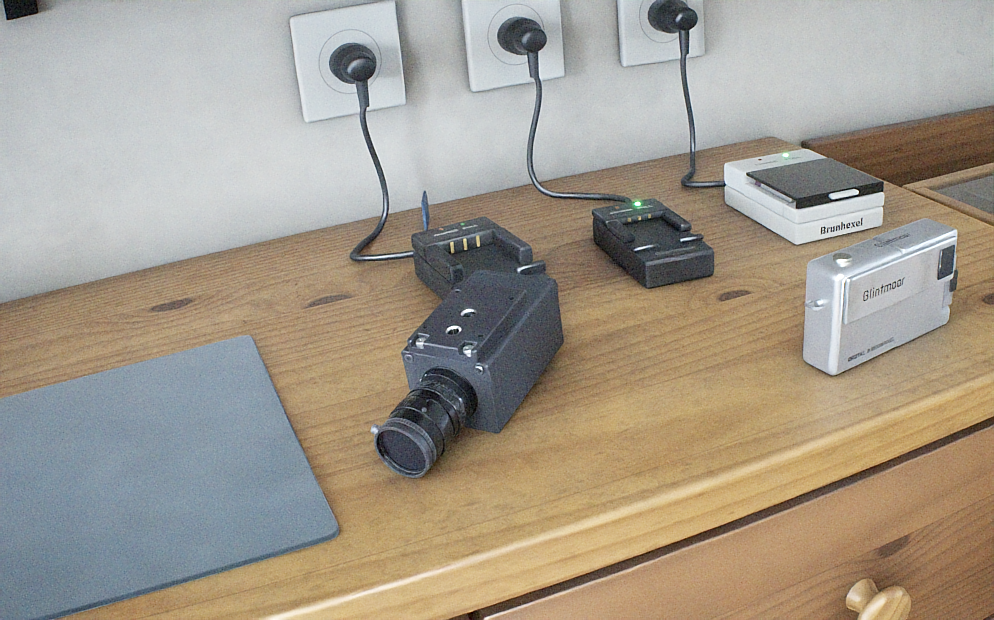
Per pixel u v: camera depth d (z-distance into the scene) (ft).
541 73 2.666
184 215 2.487
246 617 1.255
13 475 1.595
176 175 2.443
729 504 1.478
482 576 1.351
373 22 2.450
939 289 1.751
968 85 3.305
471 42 2.563
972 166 3.351
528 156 2.630
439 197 2.731
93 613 1.274
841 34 3.024
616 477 1.479
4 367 2.016
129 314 2.216
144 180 2.416
